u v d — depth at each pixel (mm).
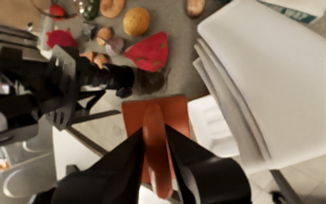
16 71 132
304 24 165
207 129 232
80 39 415
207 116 230
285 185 386
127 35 319
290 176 856
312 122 79
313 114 81
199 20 238
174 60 270
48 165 1594
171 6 260
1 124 107
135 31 279
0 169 1363
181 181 73
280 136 89
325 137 72
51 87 151
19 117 109
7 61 125
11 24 463
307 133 79
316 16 141
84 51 408
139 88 318
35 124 121
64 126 184
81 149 422
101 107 1733
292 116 89
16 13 460
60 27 479
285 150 85
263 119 99
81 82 164
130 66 324
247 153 103
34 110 122
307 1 140
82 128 2025
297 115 87
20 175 1283
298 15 157
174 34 264
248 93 114
